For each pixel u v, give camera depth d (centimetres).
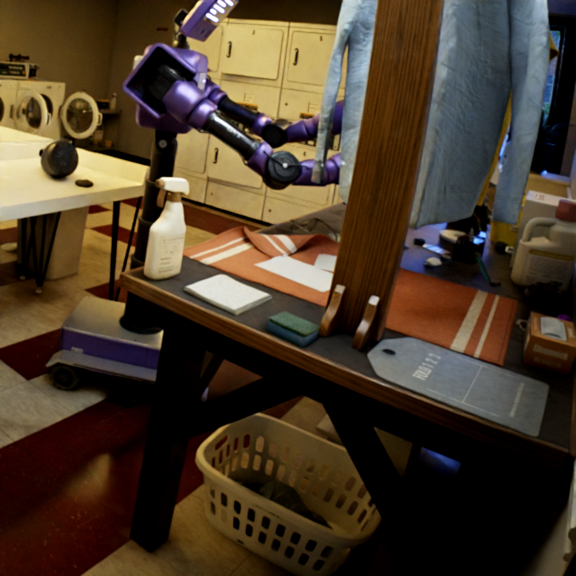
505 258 180.3
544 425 79.0
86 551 145.3
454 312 128.5
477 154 121.5
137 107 210.5
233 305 123.4
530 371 98.4
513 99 116.5
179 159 605.4
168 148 227.5
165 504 146.2
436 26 100.7
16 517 155.5
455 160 123.1
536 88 105.6
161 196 133.9
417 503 170.2
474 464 85.8
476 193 122.9
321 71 491.6
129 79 193.1
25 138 347.3
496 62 116.9
